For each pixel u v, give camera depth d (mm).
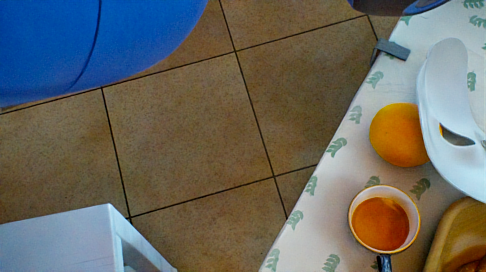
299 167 1466
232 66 1567
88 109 1551
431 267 573
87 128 1533
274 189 1452
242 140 1498
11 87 212
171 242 1425
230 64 1569
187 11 244
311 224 658
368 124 692
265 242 1412
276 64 1562
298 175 1460
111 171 1492
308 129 1497
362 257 644
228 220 1434
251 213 1436
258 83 1547
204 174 1475
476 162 621
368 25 1583
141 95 1555
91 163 1502
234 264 1399
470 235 636
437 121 627
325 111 1511
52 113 1553
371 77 713
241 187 1458
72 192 1480
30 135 1536
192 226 1434
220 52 1583
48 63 212
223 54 1582
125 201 1465
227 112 1525
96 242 818
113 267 806
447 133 684
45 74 216
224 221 1434
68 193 1480
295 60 1562
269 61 1566
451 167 607
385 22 1582
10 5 189
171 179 1476
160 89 1558
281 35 1589
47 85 223
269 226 1423
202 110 1531
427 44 721
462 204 591
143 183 1477
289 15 1607
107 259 810
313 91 1530
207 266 1401
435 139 621
